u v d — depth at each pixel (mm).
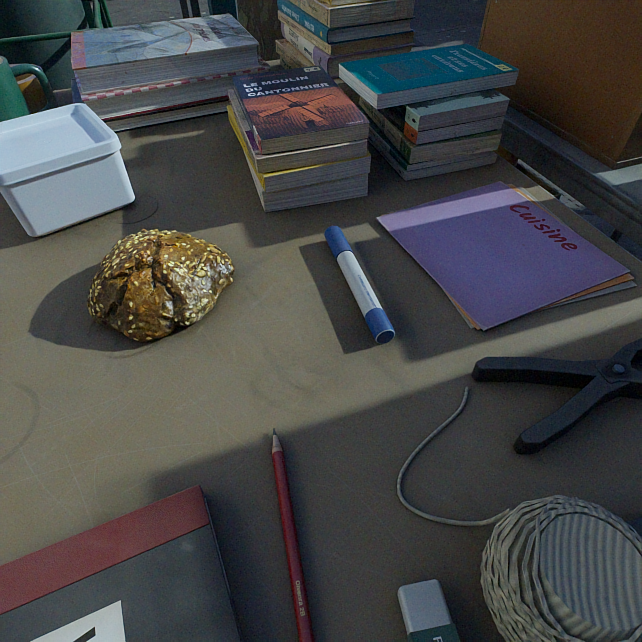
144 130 604
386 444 285
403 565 237
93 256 421
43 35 1274
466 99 478
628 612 173
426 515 252
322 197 470
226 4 2524
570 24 516
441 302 371
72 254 424
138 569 226
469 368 324
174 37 624
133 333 338
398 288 383
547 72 563
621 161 507
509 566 194
